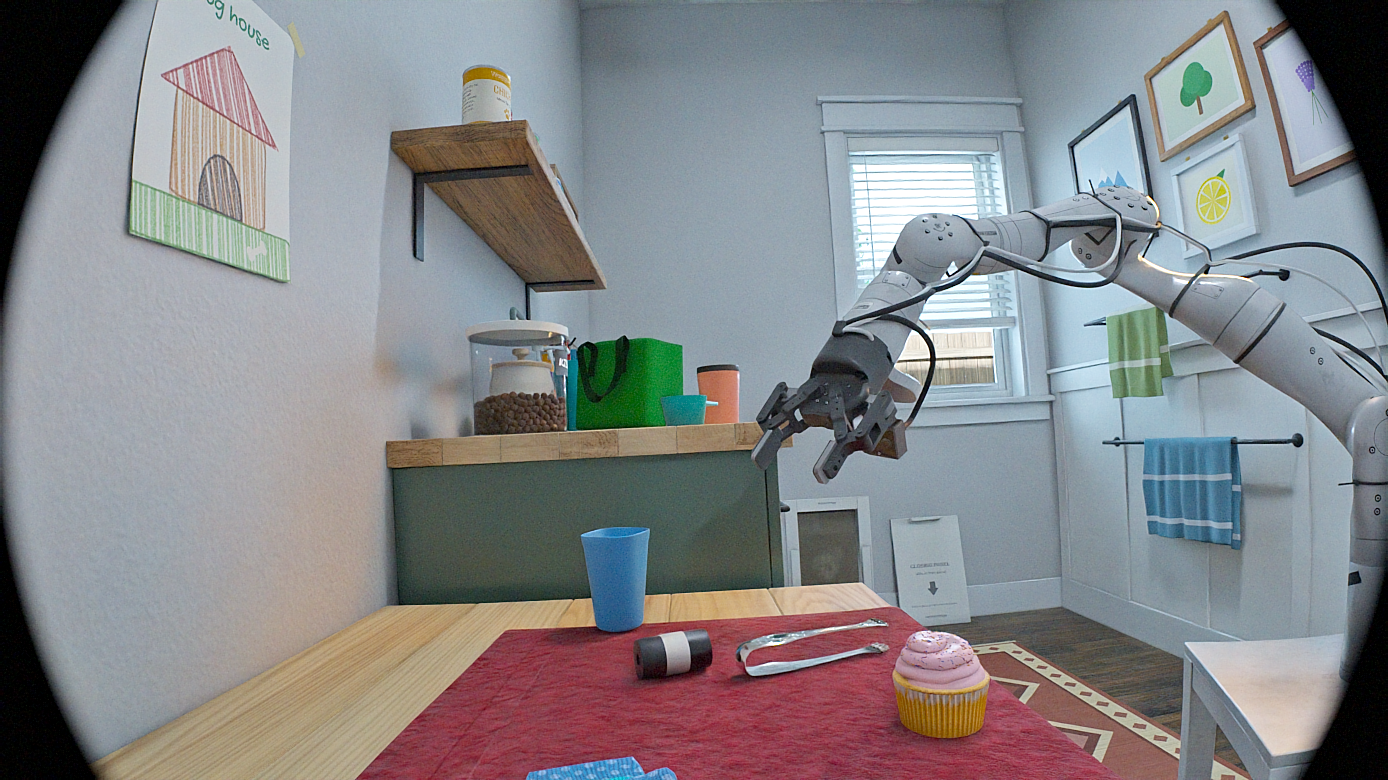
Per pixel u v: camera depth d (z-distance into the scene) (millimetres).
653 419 1258
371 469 789
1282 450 1582
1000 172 2893
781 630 604
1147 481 2091
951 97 2843
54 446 336
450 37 1116
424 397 972
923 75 2894
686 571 844
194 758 353
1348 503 1342
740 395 2796
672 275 2817
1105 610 2435
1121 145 2187
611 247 2818
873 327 624
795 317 2819
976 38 2911
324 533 669
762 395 2798
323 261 691
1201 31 1684
